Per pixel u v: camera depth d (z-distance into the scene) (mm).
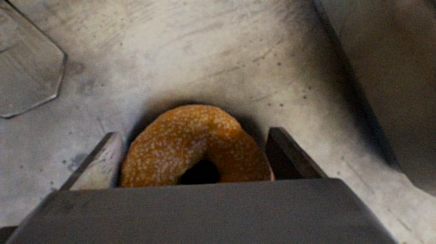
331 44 169
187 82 155
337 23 141
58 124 143
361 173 143
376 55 120
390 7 105
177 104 151
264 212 58
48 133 142
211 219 56
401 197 140
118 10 169
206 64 160
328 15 147
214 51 163
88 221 55
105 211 58
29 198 131
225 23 170
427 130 104
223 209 59
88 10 168
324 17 167
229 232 53
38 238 51
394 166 140
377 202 139
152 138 118
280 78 159
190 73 157
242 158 120
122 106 149
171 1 173
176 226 54
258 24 171
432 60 94
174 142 117
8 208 129
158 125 122
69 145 140
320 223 55
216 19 171
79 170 90
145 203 60
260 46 166
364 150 148
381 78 120
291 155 102
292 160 100
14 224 127
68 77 152
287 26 172
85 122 145
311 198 62
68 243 50
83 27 164
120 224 54
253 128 148
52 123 143
